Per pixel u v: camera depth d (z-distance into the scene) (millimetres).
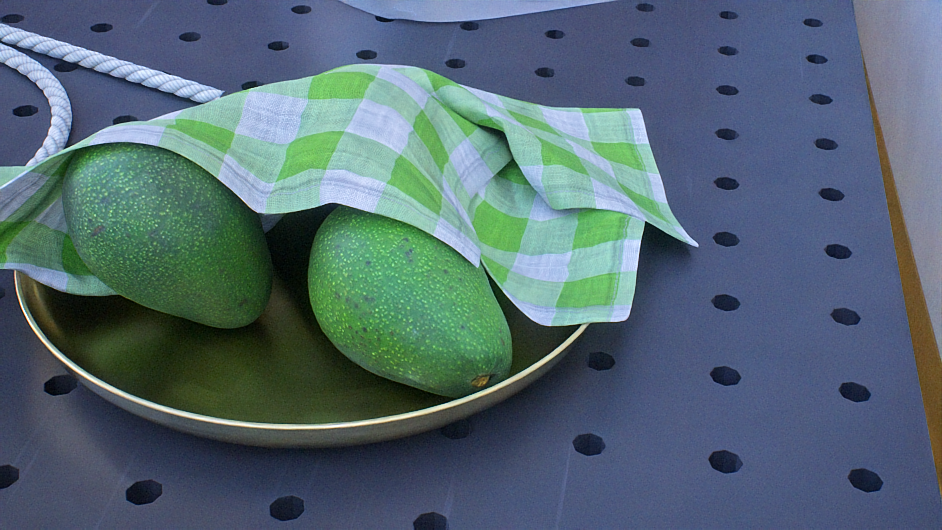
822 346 606
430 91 677
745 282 643
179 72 790
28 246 588
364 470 529
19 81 772
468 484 525
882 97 1191
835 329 616
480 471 531
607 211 637
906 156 1077
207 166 548
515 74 807
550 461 538
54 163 550
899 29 1145
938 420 914
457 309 534
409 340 534
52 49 791
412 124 605
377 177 560
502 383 534
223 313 572
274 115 595
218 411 551
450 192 603
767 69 827
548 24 866
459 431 560
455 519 510
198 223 543
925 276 984
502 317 546
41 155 690
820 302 633
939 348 930
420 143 599
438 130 631
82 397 558
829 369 593
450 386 537
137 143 545
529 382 549
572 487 526
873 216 696
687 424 559
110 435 540
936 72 1002
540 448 543
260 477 524
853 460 547
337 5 875
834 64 836
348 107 596
